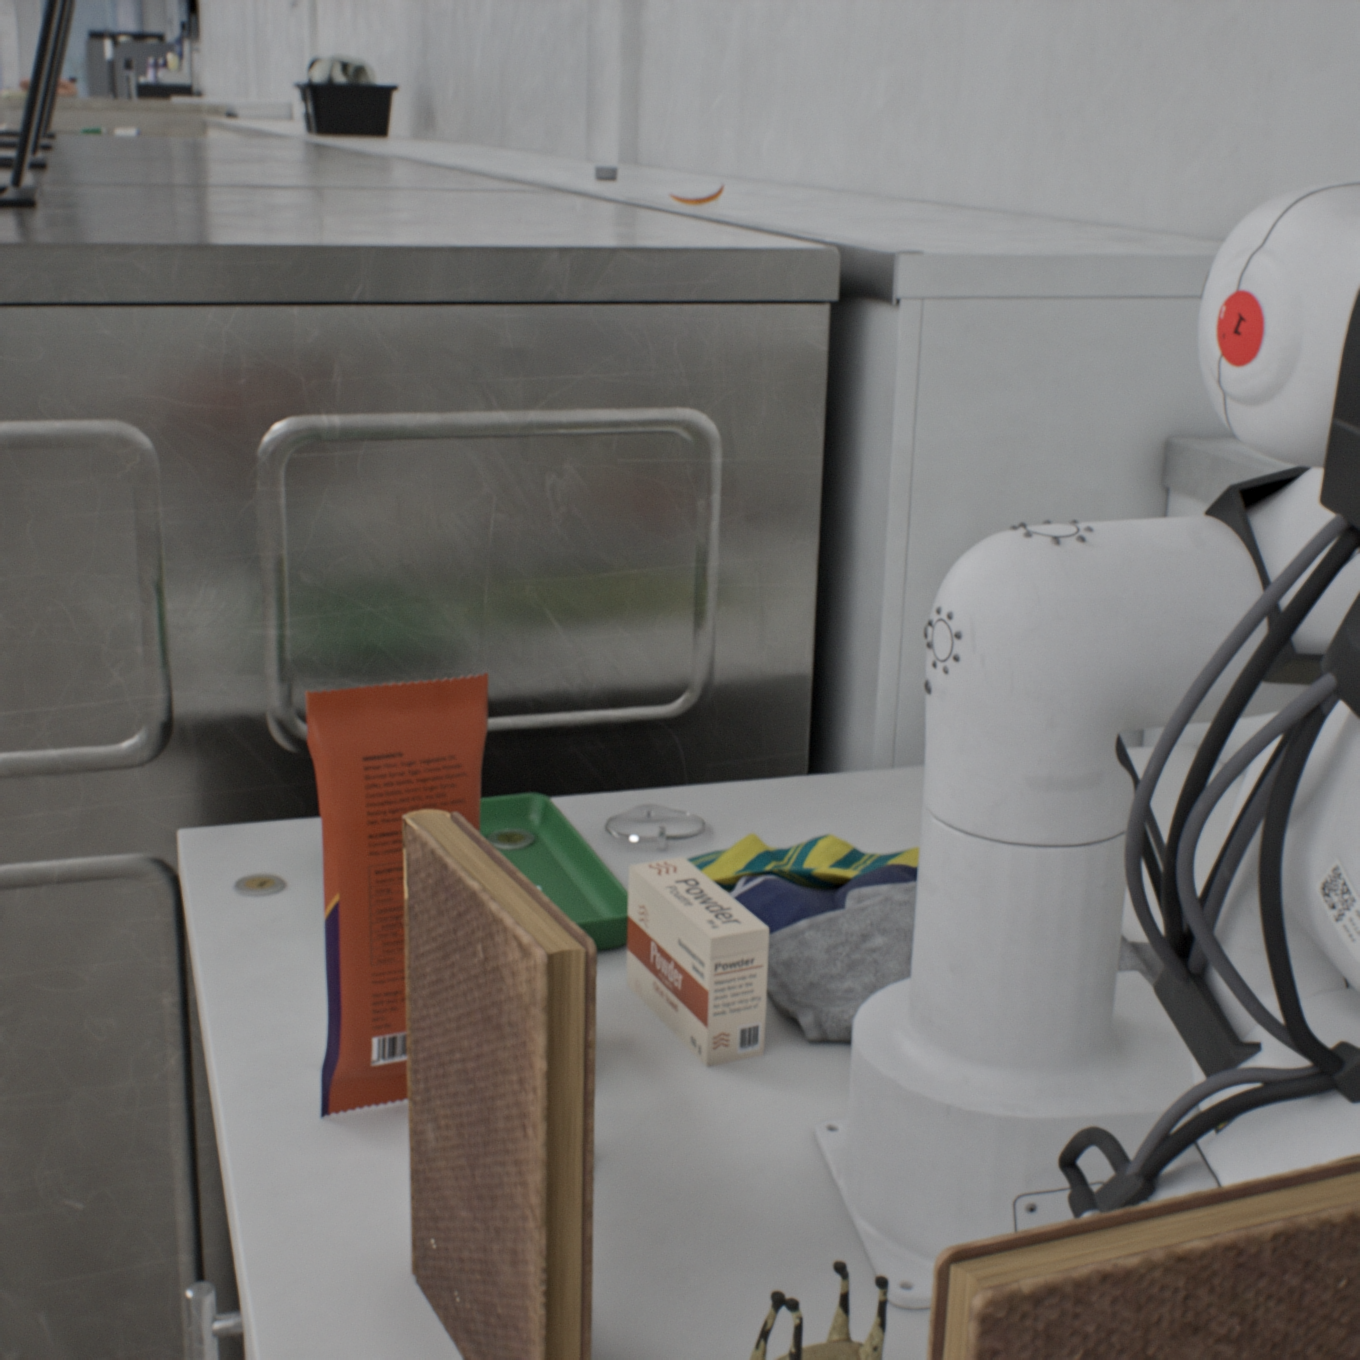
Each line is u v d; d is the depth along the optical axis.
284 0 7.674
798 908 1.003
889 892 0.991
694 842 1.132
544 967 0.548
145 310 1.140
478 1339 0.639
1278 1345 0.432
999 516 1.316
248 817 1.253
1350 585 0.667
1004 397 1.290
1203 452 1.293
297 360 1.176
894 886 1.001
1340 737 0.495
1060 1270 0.403
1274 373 0.497
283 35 7.791
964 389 1.279
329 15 6.403
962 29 1.895
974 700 0.669
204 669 1.215
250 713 1.233
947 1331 0.413
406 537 1.231
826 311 1.276
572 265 1.211
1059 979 0.693
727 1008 0.862
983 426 1.292
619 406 1.250
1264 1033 0.556
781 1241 0.734
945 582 0.684
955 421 1.284
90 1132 1.283
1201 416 1.343
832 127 2.235
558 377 1.231
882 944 0.950
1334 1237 0.429
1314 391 0.490
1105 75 1.639
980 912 0.690
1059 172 1.727
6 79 16.485
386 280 1.177
